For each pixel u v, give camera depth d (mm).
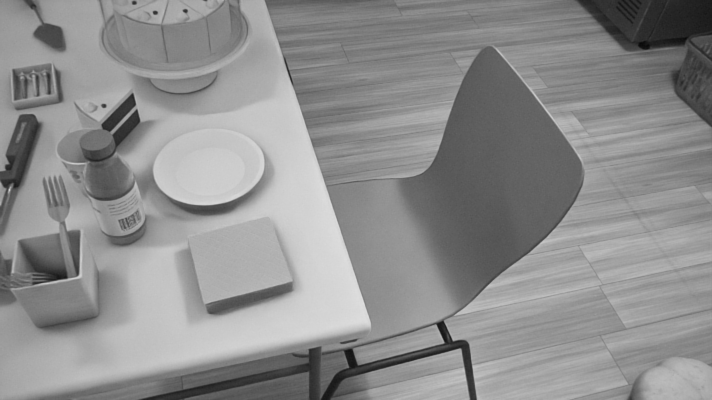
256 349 834
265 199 1011
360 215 1375
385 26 2724
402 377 1616
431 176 1408
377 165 2138
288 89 1206
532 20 2833
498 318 1755
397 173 2118
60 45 1233
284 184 1036
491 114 1224
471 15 2829
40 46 1251
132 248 929
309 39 2622
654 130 2357
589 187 2129
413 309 1217
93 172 829
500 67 1194
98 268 902
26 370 791
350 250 1311
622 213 2057
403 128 2276
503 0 2937
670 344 1731
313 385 1129
